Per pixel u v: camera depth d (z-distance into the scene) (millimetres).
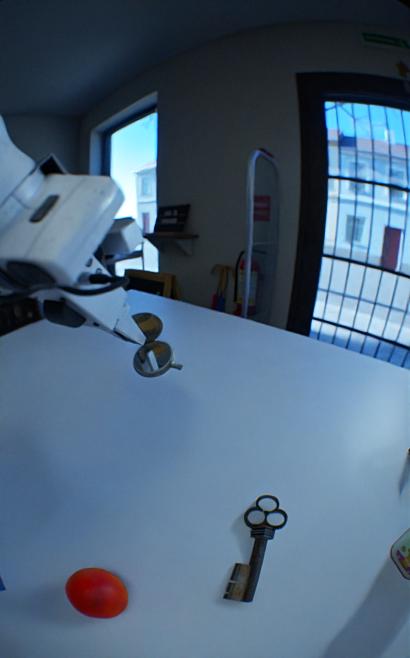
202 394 409
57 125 1652
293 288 1265
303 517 202
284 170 1018
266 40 580
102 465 270
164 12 396
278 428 334
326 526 185
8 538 142
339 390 405
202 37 696
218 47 751
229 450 302
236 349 550
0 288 113
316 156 882
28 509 187
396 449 260
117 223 187
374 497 202
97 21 360
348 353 528
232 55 756
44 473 241
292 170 993
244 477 262
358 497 209
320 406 371
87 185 101
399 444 267
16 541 143
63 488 228
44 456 266
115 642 68
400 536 139
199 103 1076
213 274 1465
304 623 84
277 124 905
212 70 889
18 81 689
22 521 170
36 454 266
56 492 220
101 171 2119
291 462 276
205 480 259
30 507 191
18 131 1349
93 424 335
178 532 196
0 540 134
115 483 248
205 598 127
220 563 163
